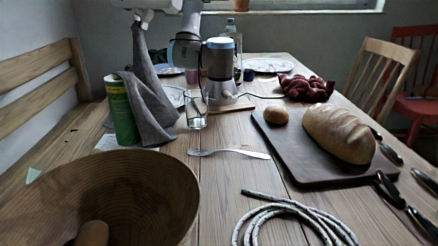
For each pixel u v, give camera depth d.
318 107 0.686
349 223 0.464
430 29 1.776
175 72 1.267
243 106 0.890
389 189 0.517
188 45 0.860
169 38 1.778
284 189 0.543
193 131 0.763
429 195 0.528
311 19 1.757
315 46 1.840
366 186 0.550
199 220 0.472
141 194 0.469
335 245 0.425
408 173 0.588
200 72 1.293
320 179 0.543
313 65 1.902
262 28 1.772
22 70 1.131
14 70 1.086
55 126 1.413
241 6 1.706
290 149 0.644
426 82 1.997
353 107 0.909
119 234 0.434
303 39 1.815
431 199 0.519
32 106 1.188
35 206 0.384
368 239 0.435
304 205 0.504
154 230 0.433
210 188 0.546
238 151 0.643
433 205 0.505
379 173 0.552
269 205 0.485
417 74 1.964
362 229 0.453
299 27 1.778
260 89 1.075
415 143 2.116
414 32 1.775
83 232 0.384
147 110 0.643
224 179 0.571
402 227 0.457
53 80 1.358
